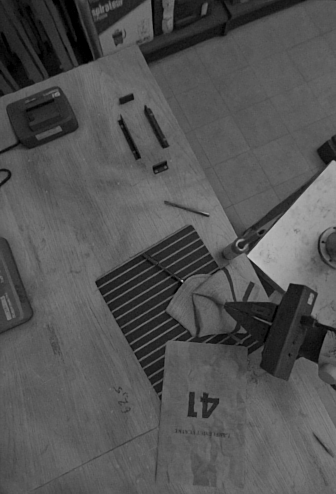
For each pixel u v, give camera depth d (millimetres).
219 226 538
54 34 1186
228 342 497
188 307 495
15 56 1587
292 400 481
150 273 520
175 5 1387
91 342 501
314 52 1631
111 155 567
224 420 474
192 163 562
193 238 531
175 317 495
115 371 492
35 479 463
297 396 482
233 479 458
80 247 533
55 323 508
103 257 529
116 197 551
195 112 1567
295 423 474
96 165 563
